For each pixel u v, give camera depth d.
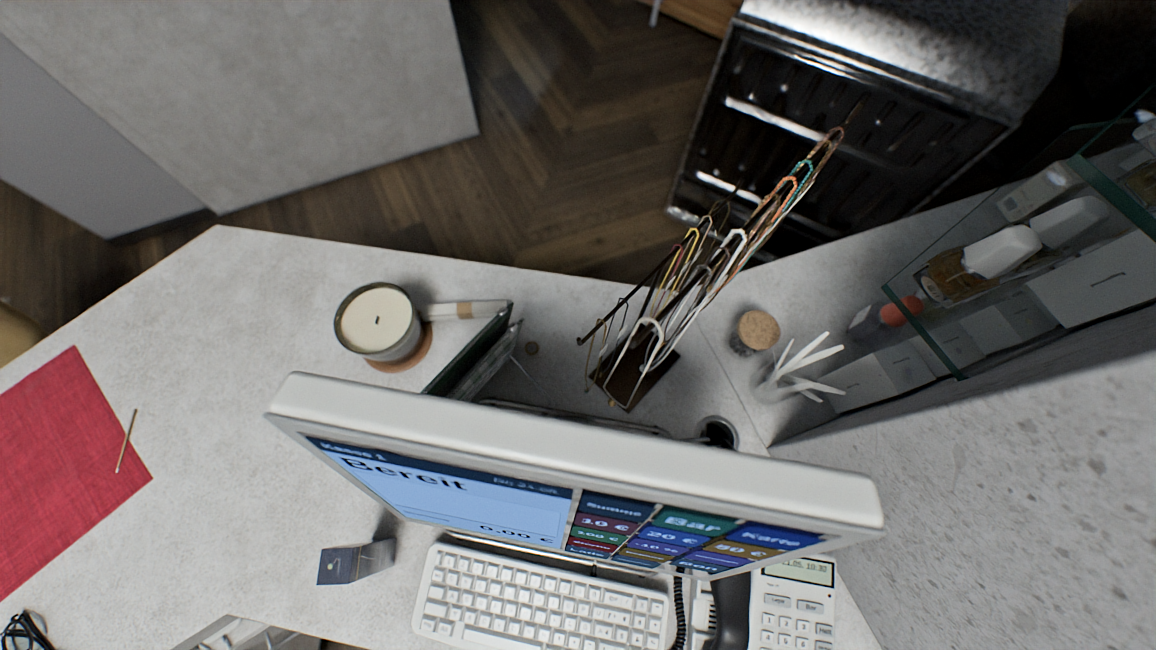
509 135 2.128
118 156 1.552
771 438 0.620
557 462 0.229
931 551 0.389
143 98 1.429
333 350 0.675
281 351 0.674
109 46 1.276
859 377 0.568
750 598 0.514
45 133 1.397
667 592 0.544
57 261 1.844
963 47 0.955
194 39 1.349
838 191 1.365
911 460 0.374
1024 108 0.946
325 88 1.647
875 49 1.014
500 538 0.452
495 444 0.232
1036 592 0.306
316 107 1.696
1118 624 0.261
